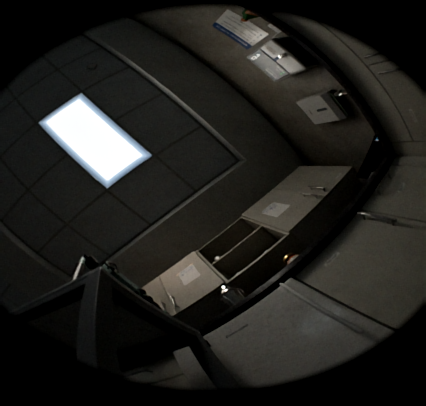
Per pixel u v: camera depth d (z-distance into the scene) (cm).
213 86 199.3
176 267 170.2
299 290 57.4
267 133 227.5
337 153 191.9
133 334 44.9
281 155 237.3
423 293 29.2
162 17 128.0
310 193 152.1
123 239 211.1
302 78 135.5
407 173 68.0
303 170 188.8
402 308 30.5
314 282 59.9
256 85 180.6
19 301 169.2
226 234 185.2
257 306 60.8
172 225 210.1
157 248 208.6
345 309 41.1
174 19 126.9
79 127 178.2
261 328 50.9
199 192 220.4
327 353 30.5
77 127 177.5
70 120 173.2
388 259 47.8
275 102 188.3
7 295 162.0
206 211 219.0
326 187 144.6
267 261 129.6
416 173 63.7
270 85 168.5
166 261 213.6
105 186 197.7
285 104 181.5
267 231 162.3
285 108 187.1
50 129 167.4
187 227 215.3
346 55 52.2
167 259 213.7
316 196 139.6
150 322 41.9
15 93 137.9
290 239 132.6
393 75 44.9
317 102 137.8
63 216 187.2
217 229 225.9
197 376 39.4
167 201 220.3
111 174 197.9
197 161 223.6
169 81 184.1
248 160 225.0
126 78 182.2
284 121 207.6
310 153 225.9
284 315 51.4
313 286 58.6
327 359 28.4
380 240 55.9
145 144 204.0
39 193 174.9
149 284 167.9
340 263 59.9
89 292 31.0
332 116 140.3
